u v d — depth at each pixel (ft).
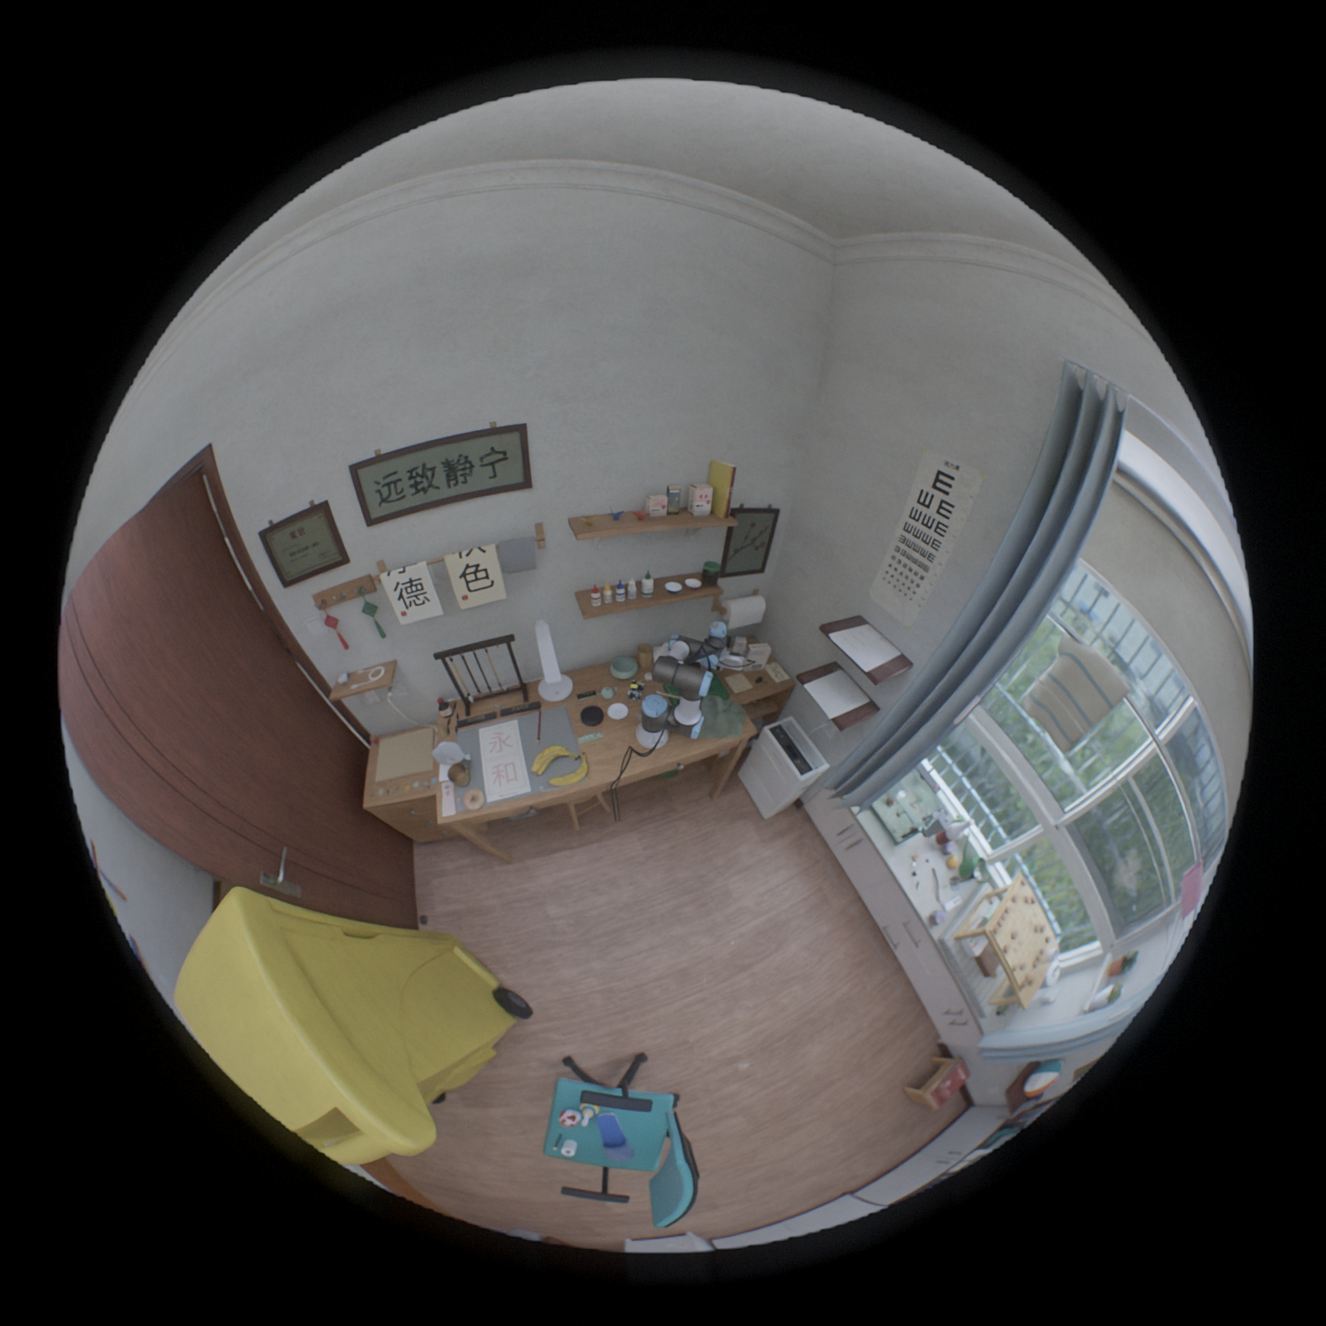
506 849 5.048
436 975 2.365
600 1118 1.307
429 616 3.206
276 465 1.480
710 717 4.487
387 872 3.599
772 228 1.327
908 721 2.907
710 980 3.660
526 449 2.677
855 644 3.341
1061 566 1.296
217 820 1.048
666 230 1.339
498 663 4.425
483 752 3.833
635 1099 1.370
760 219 1.225
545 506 3.233
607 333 2.123
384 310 1.117
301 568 2.265
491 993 2.881
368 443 1.940
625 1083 1.741
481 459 2.582
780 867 5.078
